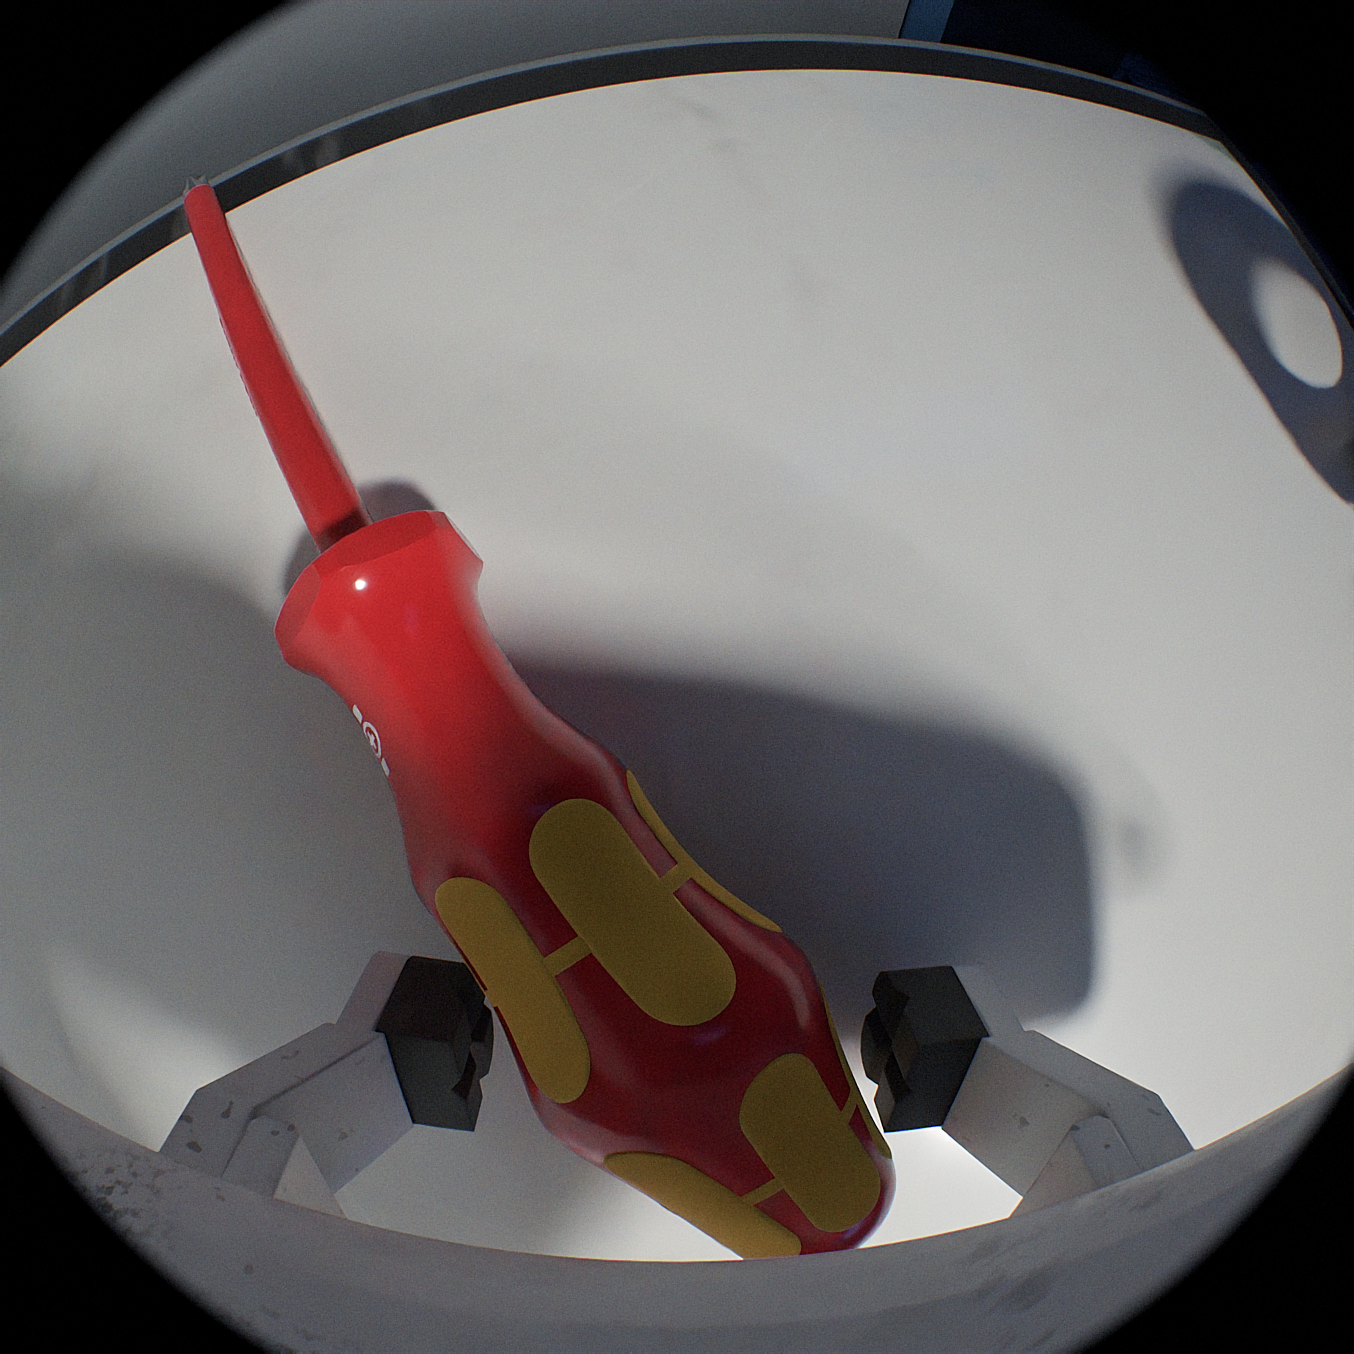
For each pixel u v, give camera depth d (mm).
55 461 108
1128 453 112
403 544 77
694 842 100
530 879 67
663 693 103
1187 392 115
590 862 69
